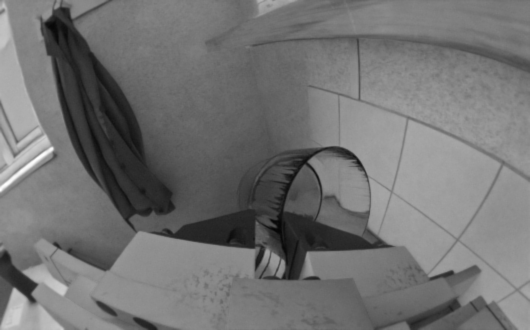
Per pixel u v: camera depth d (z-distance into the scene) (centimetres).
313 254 6.0
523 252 9.2
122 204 51.1
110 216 68.9
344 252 6.2
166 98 63.0
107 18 42.0
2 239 36.0
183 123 69.5
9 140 39.6
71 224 60.0
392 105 27.5
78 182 57.1
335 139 43.8
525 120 9.1
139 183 53.1
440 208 23.4
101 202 64.8
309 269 5.6
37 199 47.8
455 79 16.6
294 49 44.8
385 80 26.8
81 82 36.3
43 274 41.8
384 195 35.1
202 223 8.4
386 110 28.0
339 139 42.4
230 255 5.7
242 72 71.4
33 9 23.7
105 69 45.1
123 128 50.5
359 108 33.4
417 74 21.4
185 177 78.9
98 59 46.3
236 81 71.9
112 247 74.4
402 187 30.1
